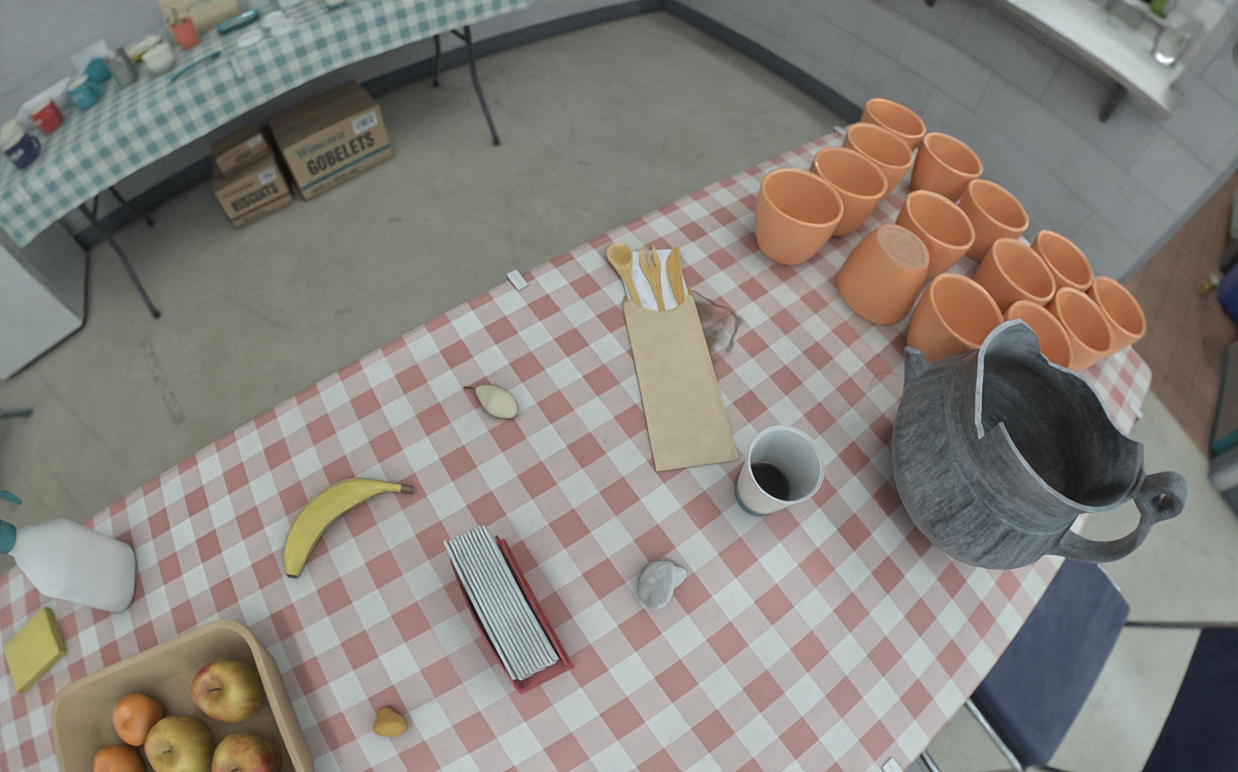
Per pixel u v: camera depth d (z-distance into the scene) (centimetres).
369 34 135.3
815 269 72.1
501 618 38.3
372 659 47.3
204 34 132.5
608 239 75.2
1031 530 35.7
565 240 175.6
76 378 152.3
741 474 52.0
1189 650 90.5
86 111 114.8
